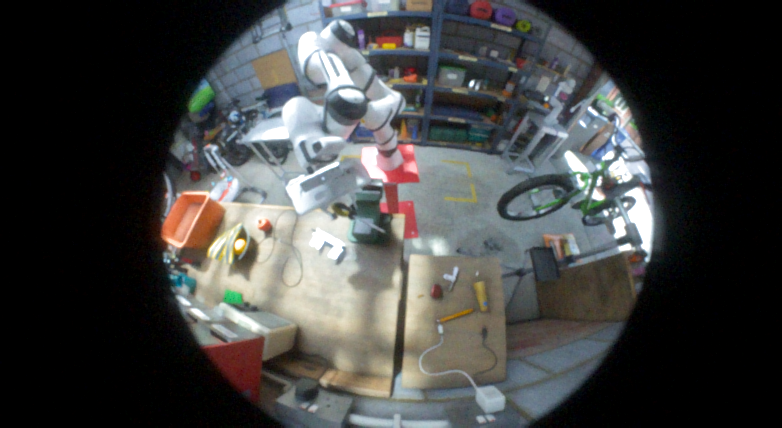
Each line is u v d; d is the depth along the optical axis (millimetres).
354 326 430
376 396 273
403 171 865
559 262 693
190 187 1864
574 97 1410
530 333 741
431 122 2274
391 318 448
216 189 1305
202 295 397
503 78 1514
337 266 524
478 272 496
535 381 275
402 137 2148
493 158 2176
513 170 2071
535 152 2014
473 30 1095
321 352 379
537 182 504
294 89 1624
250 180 1895
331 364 363
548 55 1091
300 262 523
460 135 2014
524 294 1245
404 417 209
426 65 1529
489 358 358
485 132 2014
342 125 316
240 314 299
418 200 1747
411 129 2224
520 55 1209
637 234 295
